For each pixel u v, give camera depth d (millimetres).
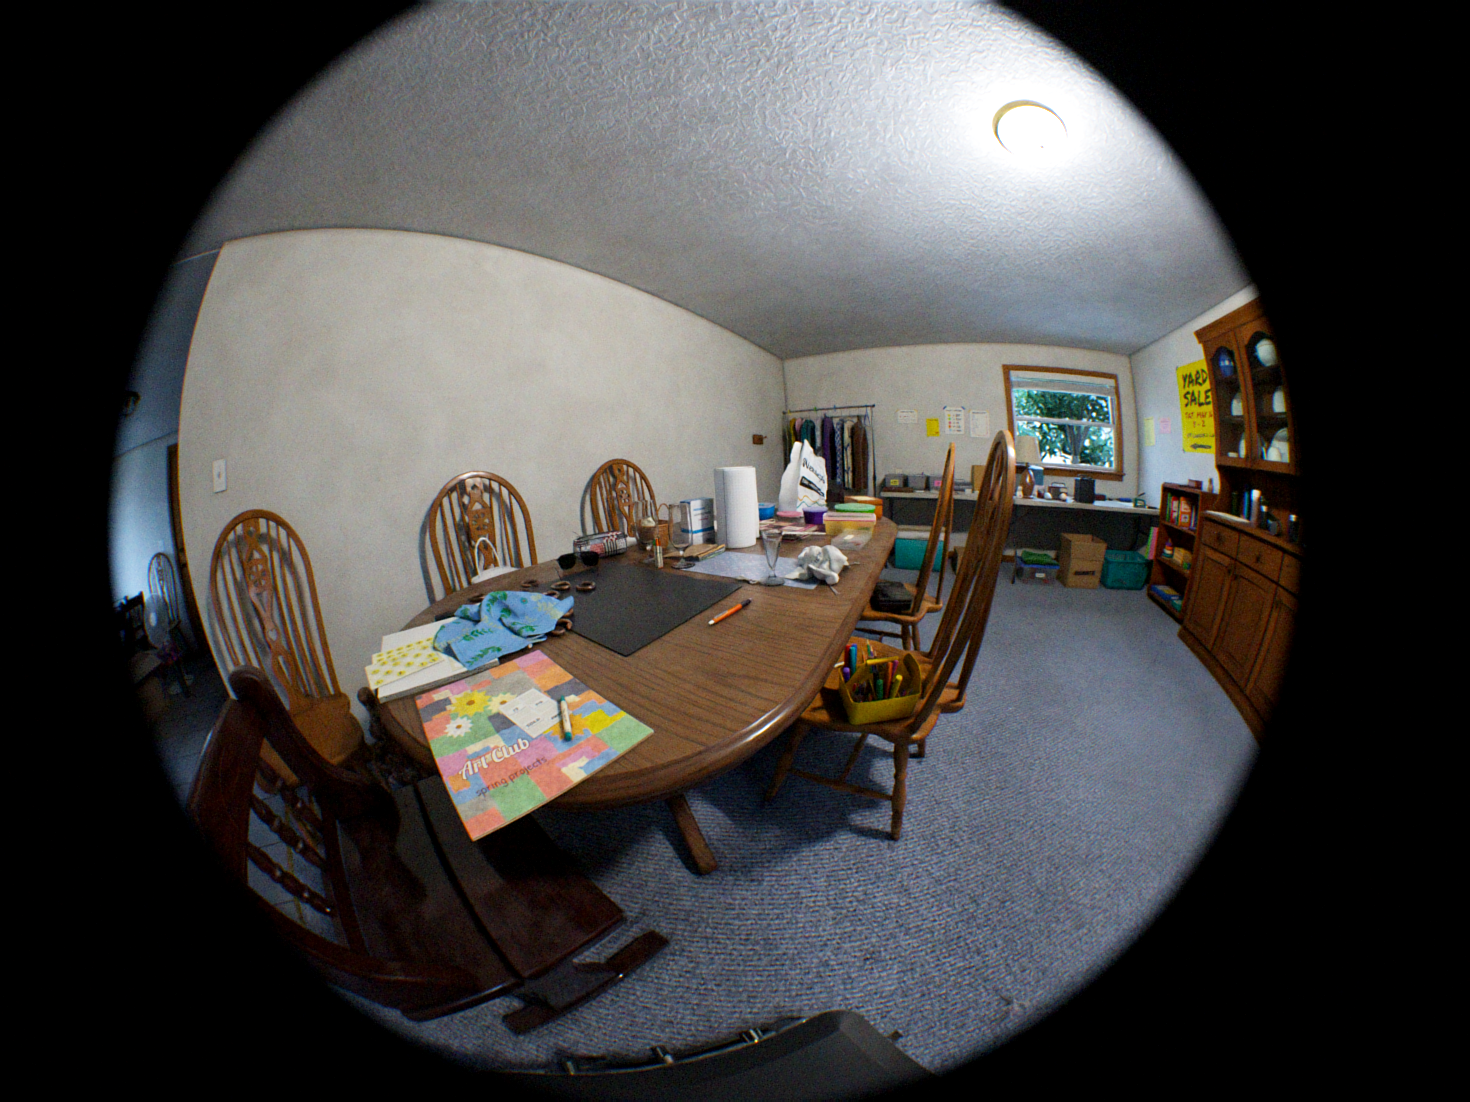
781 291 2068
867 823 720
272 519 496
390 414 940
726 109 557
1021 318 1723
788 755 842
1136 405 1441
